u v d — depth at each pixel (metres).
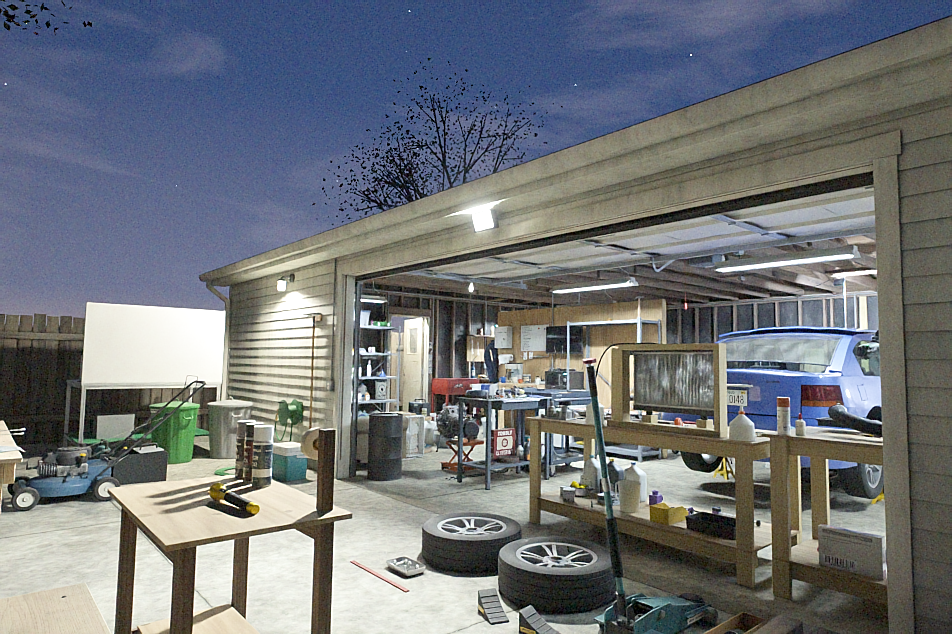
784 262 5.357
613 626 2.566
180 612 1.475
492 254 4.722
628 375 4.140
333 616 2.852
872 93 2.368
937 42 2.134
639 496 4.157
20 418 8.139
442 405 11.514
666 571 3.540
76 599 1.053
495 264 6.525
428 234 5.141
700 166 3.225
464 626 2.765
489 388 9.509
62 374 8.509
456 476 6.278
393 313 10.777
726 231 4.751
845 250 4.988
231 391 8.735
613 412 4.192
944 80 2.268
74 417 8.539
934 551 2.358
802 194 2.963
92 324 6.904
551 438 6.366
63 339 8.494
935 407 2.383
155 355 7.322
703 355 3.772
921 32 2.156
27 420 8.188
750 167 3.003
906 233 2.496
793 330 6.329
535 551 3.396
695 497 5.527
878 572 2.901
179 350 7.503
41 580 3.253
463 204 4.320
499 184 3.903
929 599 2.364
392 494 5.466
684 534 3.620
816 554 3.268
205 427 9.726
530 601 2.953
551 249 5.614
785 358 10.971
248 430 2.167
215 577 3.336
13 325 8.172
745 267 5.634
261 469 2.078
